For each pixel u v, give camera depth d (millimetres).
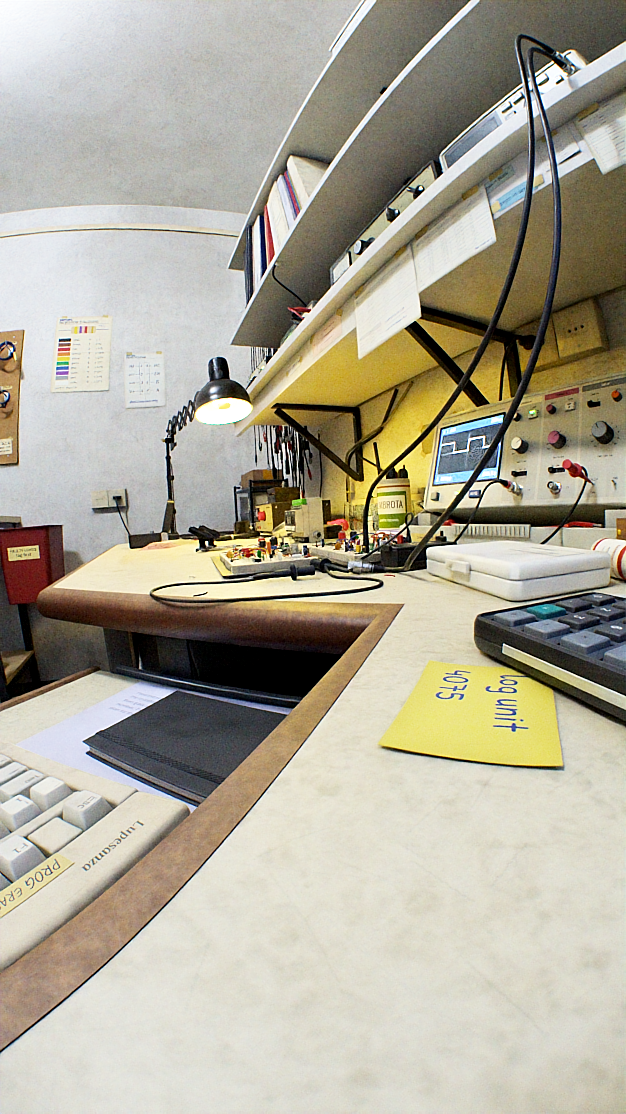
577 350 525
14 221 1430
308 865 57
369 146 482
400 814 69
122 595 328
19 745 223
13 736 235
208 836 64
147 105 1003
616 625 115
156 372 1859
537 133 201
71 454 1724
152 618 303
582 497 382
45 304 1592
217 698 317
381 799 74
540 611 144
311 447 1616
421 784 78
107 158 1279
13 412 1575
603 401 370
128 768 207
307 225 715
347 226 722
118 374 1785
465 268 456
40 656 1698
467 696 115
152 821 126
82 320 1681
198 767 202
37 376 1621
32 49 461
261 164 1547
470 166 265
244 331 1239
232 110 1141
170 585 360
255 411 1062
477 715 103
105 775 203
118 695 320
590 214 296
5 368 1534
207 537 724
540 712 99
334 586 322
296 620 257
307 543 793
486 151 241
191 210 1836
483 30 200
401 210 481
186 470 1956
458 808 68
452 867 53
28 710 279
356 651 167
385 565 391
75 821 124
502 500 483
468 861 54
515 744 86
